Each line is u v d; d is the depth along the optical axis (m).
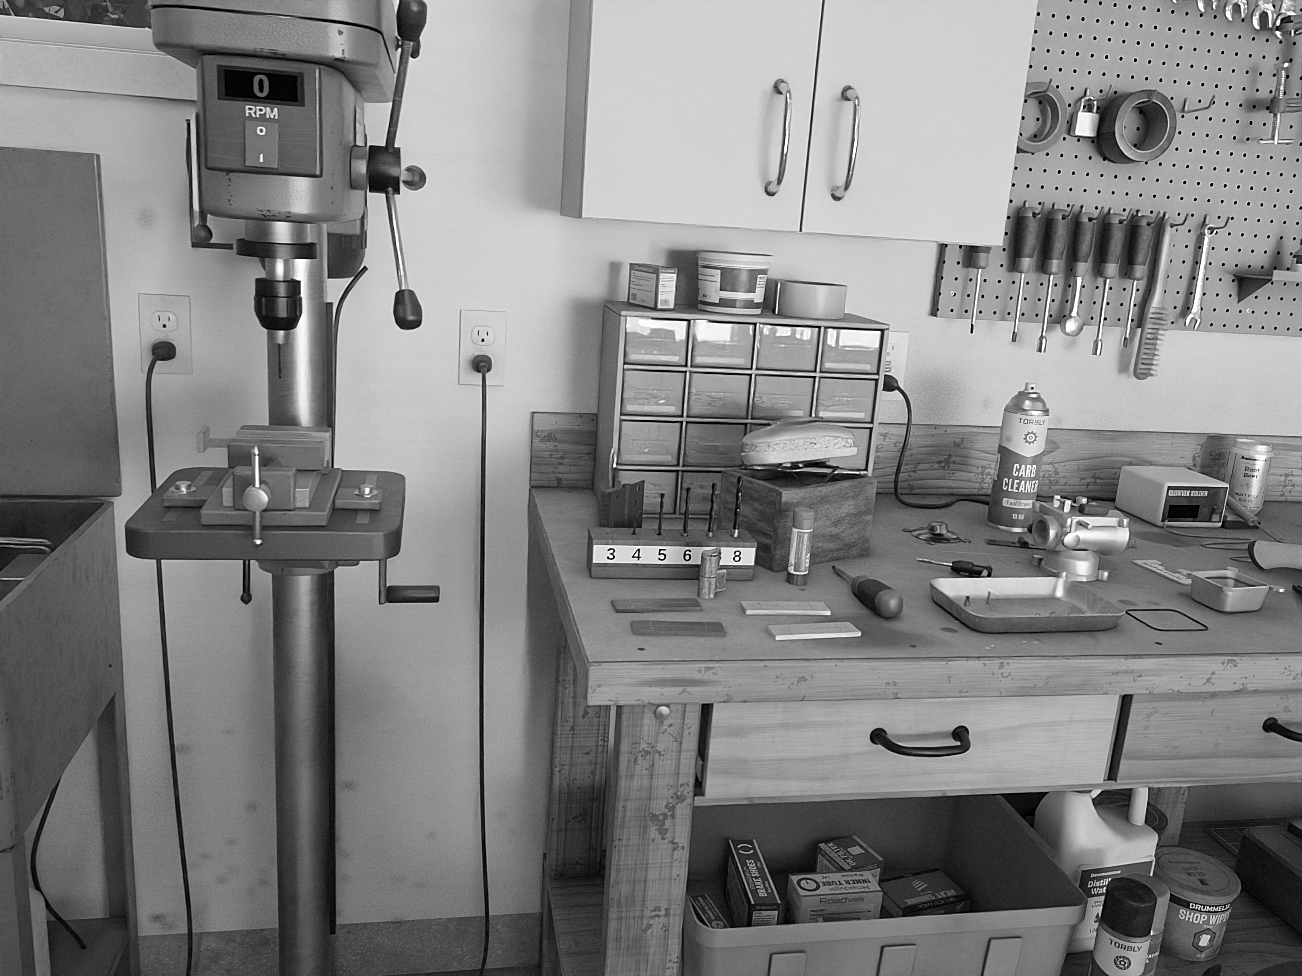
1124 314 1.841
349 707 1.787
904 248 1.762
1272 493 1.992
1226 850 2.055
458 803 1.868
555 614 1.812
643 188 1.423
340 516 1.161
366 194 1.479
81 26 1.510
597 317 1.698
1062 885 1.588
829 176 1.465
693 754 1.201
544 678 1.838
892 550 1.528
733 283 1.563
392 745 1.818
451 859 1.893
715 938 1.411
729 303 1.572
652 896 1.238
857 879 1.685
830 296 1.595
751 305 1.582
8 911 1.229
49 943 1.672
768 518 1.396
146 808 1.766
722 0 1.381
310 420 1.352
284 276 1.168
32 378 1.520
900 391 1.739
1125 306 1.838
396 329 1.646
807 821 1.873
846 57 1.428
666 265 1.697
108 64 1.474
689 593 1.298
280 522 1.110
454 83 1.572
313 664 1.435
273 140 1.049
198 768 1.765
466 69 1.570
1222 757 1.328
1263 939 1.796
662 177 1.424
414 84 1.562
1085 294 1.818
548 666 1.834
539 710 1.852
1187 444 1.932
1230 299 1.871
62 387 1.531
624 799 1.199
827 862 1.802
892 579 1.402
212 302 1.587
